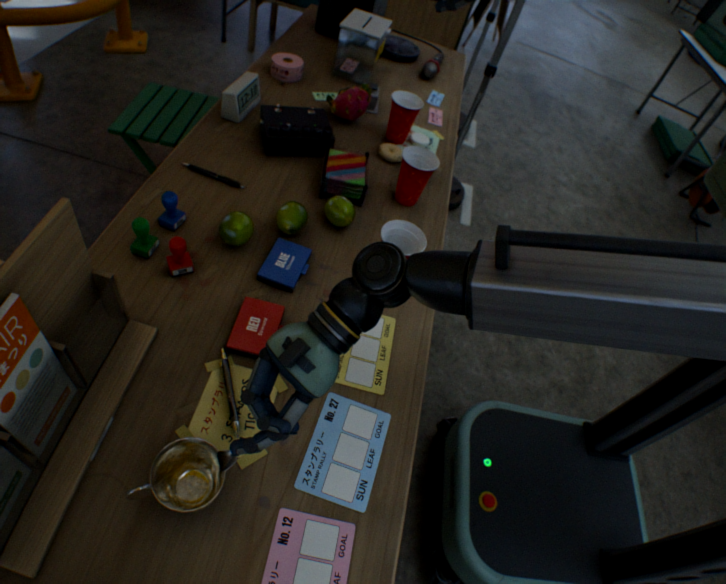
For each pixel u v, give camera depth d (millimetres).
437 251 471
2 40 1761
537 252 435
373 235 889
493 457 1134
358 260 490
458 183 2197
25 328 427
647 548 907
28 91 1923
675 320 368
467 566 976
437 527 1140
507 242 405
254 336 673
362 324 484
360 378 690
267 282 753
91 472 522
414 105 1069
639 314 378
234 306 717
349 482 591
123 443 553
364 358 714
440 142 1159
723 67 2754
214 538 514
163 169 868
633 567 929
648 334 389
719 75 2564
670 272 381
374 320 496
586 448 1211
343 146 1049
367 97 1046
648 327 384
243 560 507
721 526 746
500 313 437
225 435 591
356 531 556
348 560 532
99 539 481
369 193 965
